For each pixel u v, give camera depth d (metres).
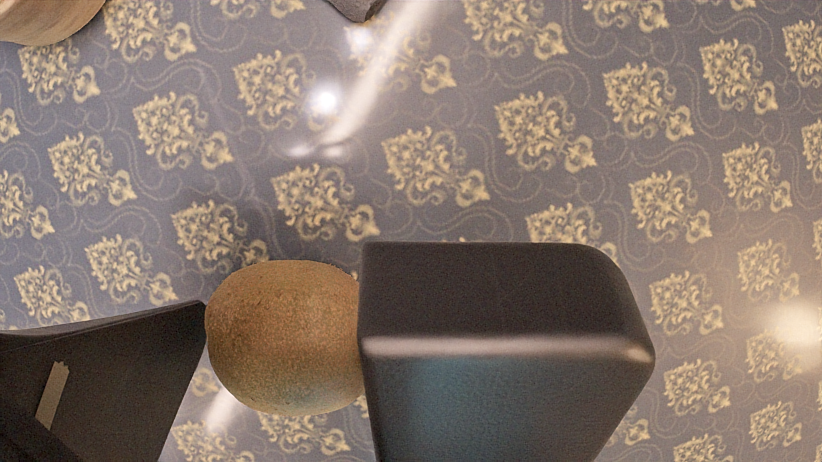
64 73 0.144
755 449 0.186
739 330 0.172
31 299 0.160
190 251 0.158
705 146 0.157
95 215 0.154
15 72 0.142
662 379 0.175
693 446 0.183
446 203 0.158
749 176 0.160
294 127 0.151
